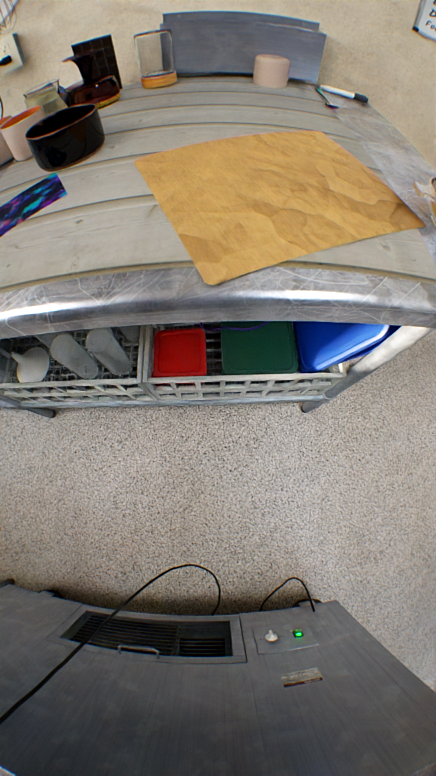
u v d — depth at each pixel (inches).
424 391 44.72
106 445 41.80
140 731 8.47
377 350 20.93
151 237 9.35
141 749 6.68
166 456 41.52
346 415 43.46
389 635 31.61
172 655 20.47
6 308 8.62
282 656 18.30
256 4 8.66
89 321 9.41
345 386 28.21
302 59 13.42
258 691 13.52
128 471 40.76
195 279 8.83
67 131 9.07
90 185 10.53
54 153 9.92
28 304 8.64
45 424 42.48
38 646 16.02
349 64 13.97
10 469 40.01
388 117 19.33
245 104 13.71
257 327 28.32
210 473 40.90
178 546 37.68
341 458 41.51
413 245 9.70
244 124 12.44
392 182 11.26
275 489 40.26
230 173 10.54
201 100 13.94
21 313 8.63
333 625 22.35
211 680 15.34
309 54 12.72
